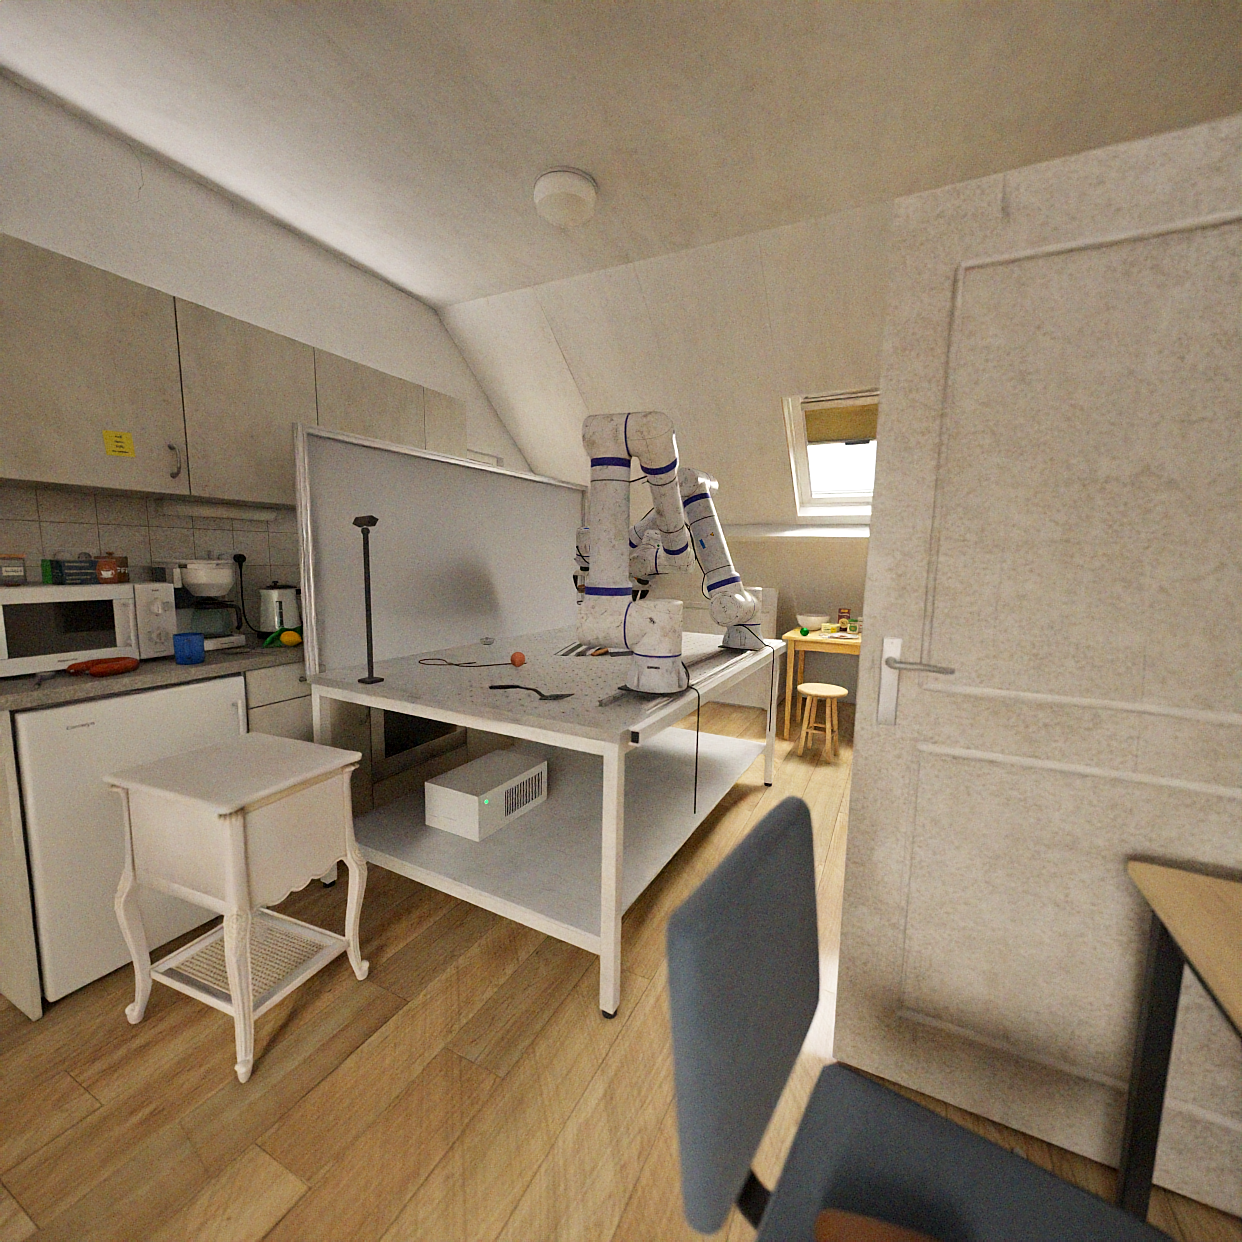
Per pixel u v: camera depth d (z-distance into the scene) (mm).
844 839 2596
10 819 1473
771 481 3667
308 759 1567
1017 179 1111
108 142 1991
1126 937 1161
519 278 2941
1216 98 1761
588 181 2138
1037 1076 1257
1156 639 1091
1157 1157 1179
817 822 2756
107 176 1994
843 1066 911
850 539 3740
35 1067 1409
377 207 2365
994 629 1203
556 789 2520
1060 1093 1242
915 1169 749
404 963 1768
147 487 1879
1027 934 1236
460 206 2344
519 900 1713
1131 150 1037
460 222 2456
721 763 2875
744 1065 620
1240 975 762
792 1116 1311
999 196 1125
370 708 2436
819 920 2013
